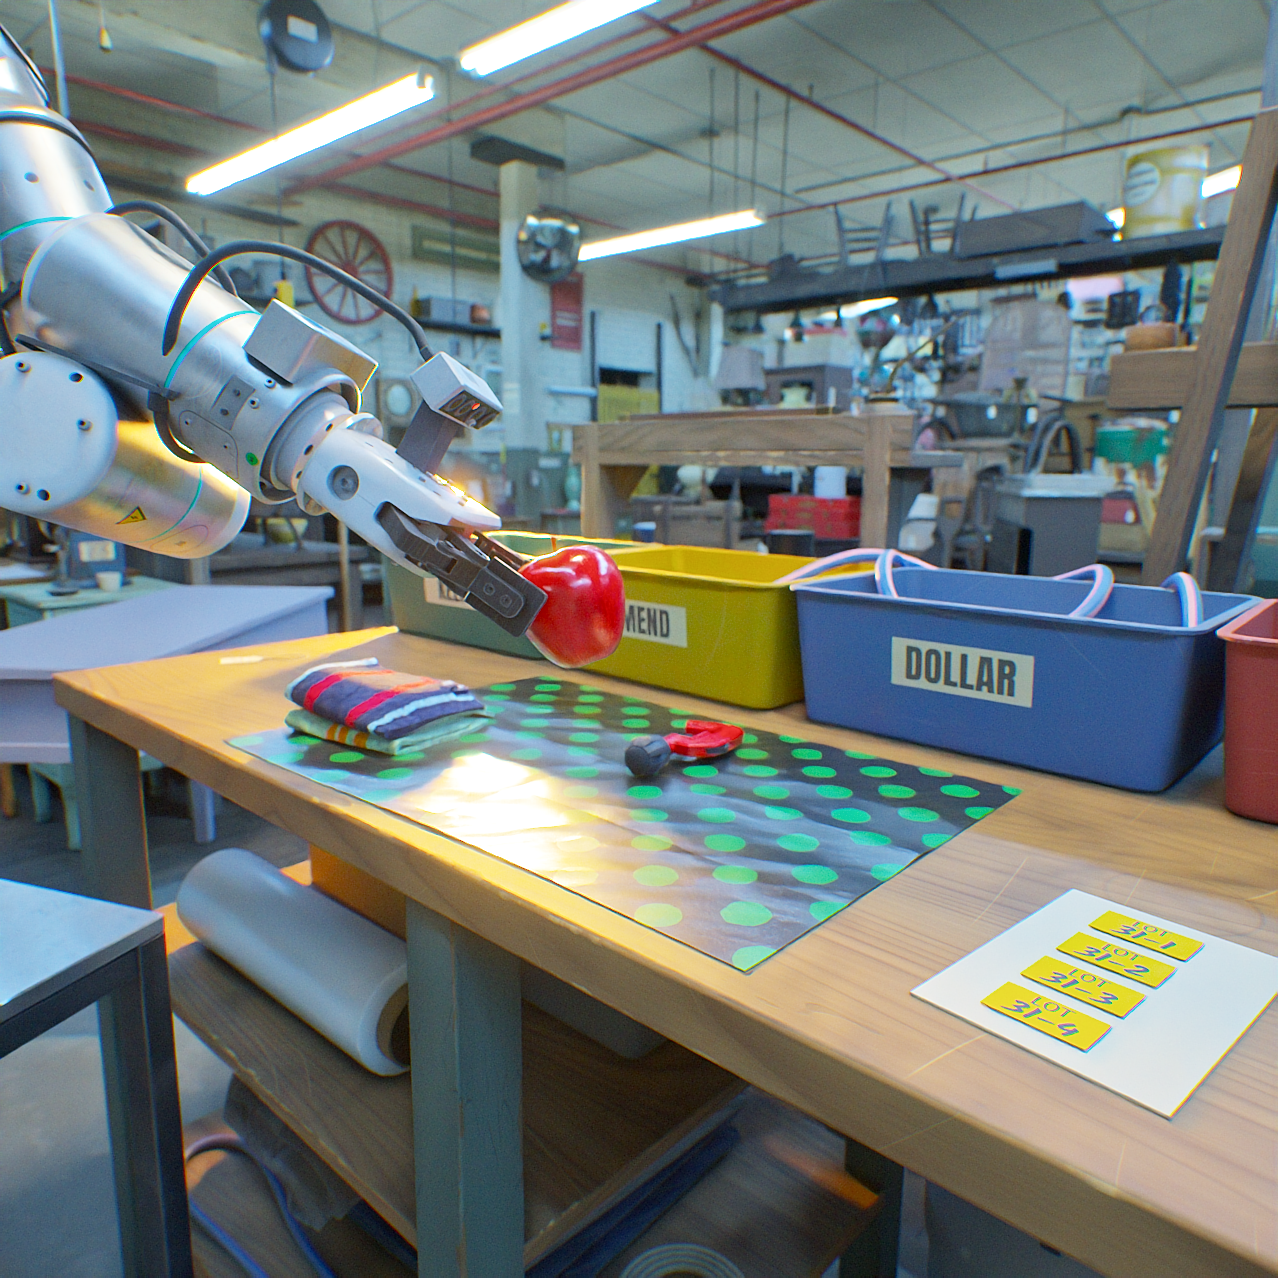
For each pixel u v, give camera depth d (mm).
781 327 7425
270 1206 1201
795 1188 1239
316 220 7112
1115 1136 372
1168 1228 334
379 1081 926
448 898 621
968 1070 411
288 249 555
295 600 2466
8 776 2962
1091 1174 353
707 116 6270
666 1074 941
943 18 4875
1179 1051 424
